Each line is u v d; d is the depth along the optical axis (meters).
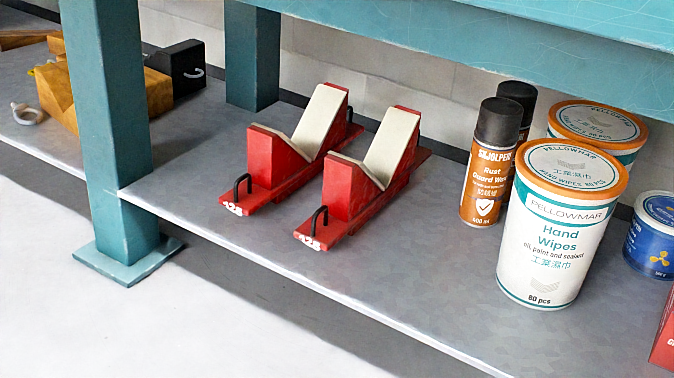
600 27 0.392
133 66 1.011
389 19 0.505
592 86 0.446
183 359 1.013
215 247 1.245
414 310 0.890
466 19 0.473
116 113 1.013
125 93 1.015
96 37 0.938
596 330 0.882
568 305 0.915
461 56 0.487
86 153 1.076
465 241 1.028
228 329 1.072
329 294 0.912
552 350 0.846
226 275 1.181
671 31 0.372
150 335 1.049
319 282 0.924
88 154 1.074
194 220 1.023
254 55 1.275
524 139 1.059
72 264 1.176
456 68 1.351
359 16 0.518
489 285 0.944
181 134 1.245
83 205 1.326
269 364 1.017
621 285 0.965
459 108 1.387
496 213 1.054
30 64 1.460
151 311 1.093
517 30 0.457
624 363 0.836
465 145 1.418
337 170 0.952
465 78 1.350
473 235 1.043
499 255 0.938
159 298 1.120
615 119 0.974
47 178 1.398
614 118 0.976
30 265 1.166
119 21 0.957
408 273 0.954
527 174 0.821
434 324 0.870
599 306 0.923
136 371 0.987
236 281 1.170
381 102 1.484
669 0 0.366
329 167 0.958
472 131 1.394
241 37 1.273
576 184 0.810
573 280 0.879
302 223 0.979
